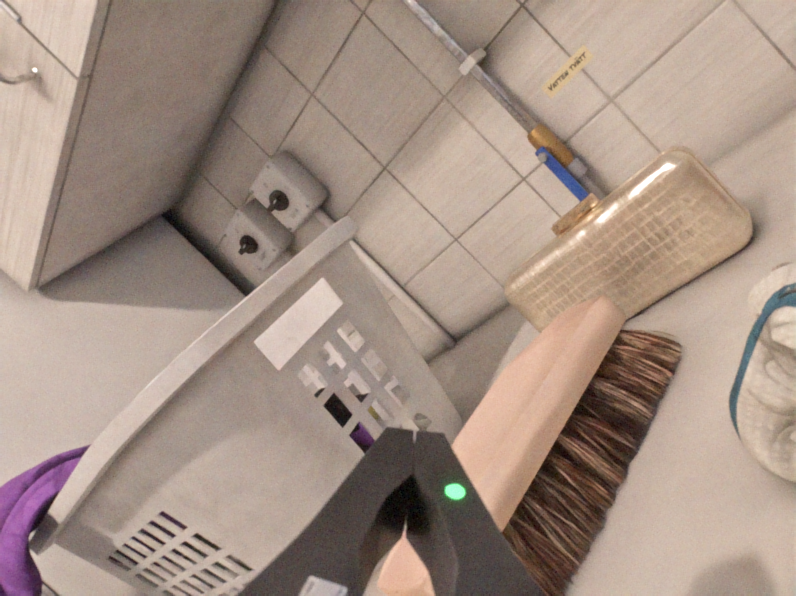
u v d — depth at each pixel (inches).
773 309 9.56
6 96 27.65
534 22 27.75
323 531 6.01
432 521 6.64
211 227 45.91
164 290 43.46
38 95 26.58
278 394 20.30
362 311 24.26
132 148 33.30
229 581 23.72
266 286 20.78
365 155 35.96
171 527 21.99
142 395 17.71
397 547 13.65
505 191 33.08
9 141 29.48
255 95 37.24
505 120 30.90
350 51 32.73
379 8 30.70
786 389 9.65
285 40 34.18
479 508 6.49
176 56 29.38
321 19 32.48
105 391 38.00
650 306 20.74
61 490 21.51
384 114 33.88
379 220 38.16
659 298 20.29
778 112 25.35
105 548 26.25
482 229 35.07
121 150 32.47
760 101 25.43
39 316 37.95
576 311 16.62
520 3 27.58
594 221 19.85
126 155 33.39
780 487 10.60
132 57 26.52
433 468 6.98
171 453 19.00
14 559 22.85
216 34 30.79
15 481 25.66
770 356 9.84
